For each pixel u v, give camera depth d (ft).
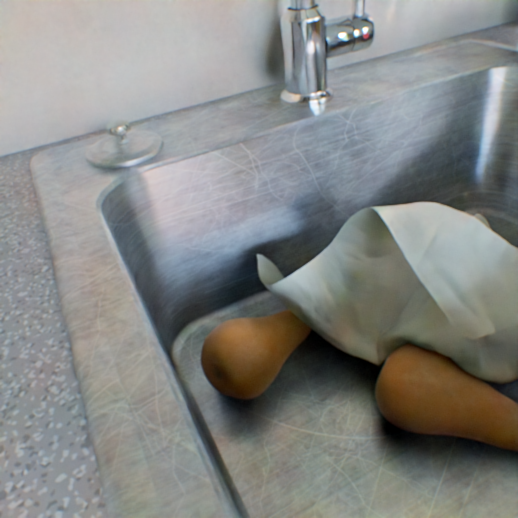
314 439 1.209
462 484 1.084
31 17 1.308
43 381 0.721
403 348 1.145
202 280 1.521
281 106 1.524
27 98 1.406
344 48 1.476
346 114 1.470
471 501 1.053
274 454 1.188
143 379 0.695
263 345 1.222
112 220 1.203
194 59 1.566
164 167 1.289
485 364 1.085
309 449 1.189
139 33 1.451
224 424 1.270
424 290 1.120
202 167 1.338
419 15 1.870
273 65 1.702
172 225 1.382
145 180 1.280
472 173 1.849
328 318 1.274
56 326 0.816
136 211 1.294
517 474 1.089
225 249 1.505
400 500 1.070
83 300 0.844
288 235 1.592
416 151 1.673
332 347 1.444
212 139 1.369
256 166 1.414
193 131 1.432
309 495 1.099
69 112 1.478
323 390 1.324
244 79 1.680
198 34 1.530
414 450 1.159
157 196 1.319
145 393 0.674
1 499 0.579
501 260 1.162
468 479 1.091
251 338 1.215
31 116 1.436
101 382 0.692
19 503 0.573
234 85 1.675
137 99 1.550
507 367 1.102
